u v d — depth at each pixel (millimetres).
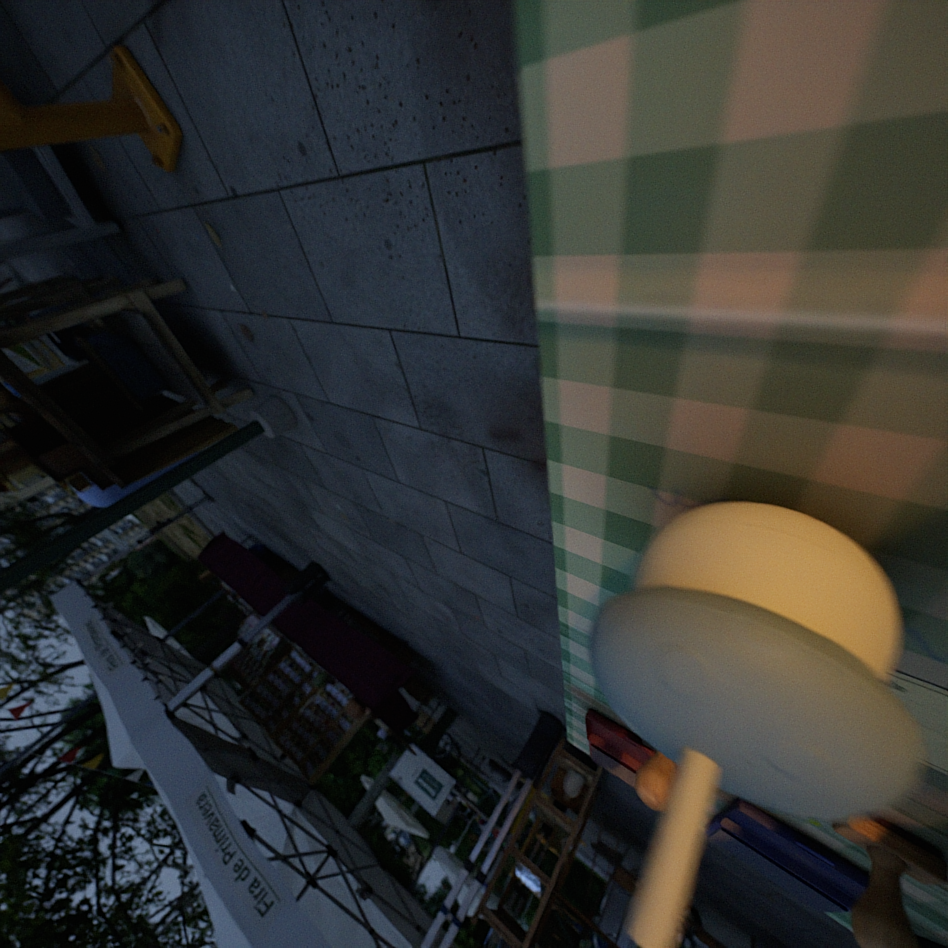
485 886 5388
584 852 7802
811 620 111
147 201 1673
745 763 107
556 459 206
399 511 2236
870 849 238
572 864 8418
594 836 5754
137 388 2224
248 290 1660
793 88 88
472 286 1018
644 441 169
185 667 6795
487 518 1723
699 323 128
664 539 151
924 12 74
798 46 84
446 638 3428
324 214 1152
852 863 300
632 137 109
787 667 96
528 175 130
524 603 2059
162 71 1160
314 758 4197
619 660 125
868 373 112
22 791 8341
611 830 4692
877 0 76
